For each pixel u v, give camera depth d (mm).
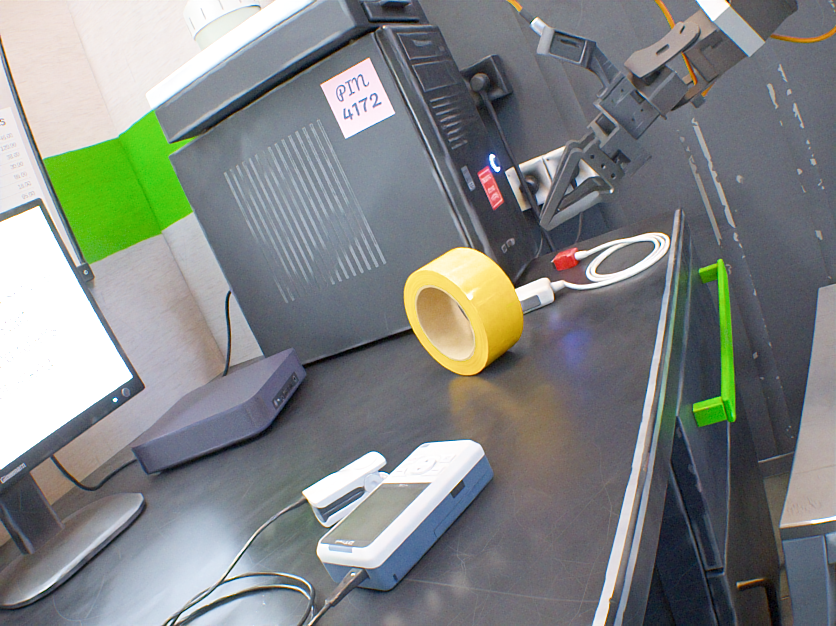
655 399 463
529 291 786
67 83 1220
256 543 527
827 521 460
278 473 659
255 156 926
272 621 405
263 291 1000
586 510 378
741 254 1302
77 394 780
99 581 576
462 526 423
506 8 1306
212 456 812
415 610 359
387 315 939
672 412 493
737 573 608
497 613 326
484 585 354
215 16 964
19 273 767
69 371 782
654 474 404
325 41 788
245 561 504
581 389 534
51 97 1178
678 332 606
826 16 1061
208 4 960
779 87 1155
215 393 901
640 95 586
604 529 353
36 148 1105
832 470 509
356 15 776
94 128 1261
